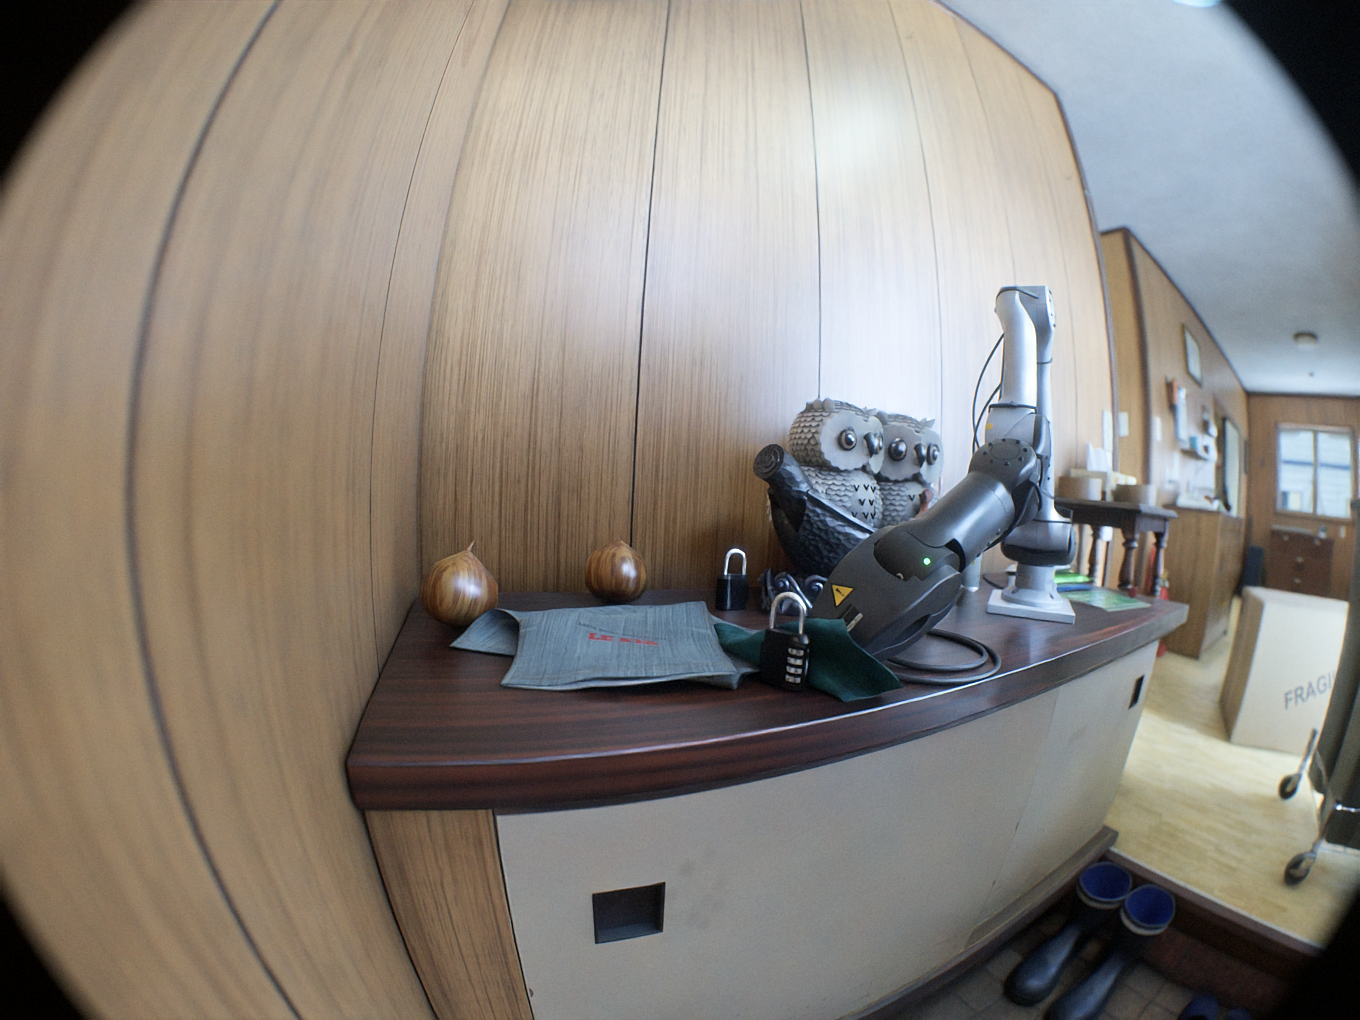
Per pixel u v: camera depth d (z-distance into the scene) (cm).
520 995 31.9
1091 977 54.2
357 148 19.1
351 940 18.0
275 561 17.7
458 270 64.7
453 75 37.5
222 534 12.8
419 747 28.1
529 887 31.9
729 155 76.5
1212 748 104.1
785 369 84.7
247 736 13.3
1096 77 96.6
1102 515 99.5
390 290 36.3
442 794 27.0
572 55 64.0
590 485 75.5
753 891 39.2
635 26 66.4
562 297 70.6
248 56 6.5
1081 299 120.1
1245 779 80.5
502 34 58.8
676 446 79.5
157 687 8.3
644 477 78.3
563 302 70.8
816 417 68.6
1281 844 48.0
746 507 84.8
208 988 5.6
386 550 44.7
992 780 50.5
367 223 25.3
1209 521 186.6
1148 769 105.2
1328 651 72.4
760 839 38.5
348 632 29.7
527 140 64.7
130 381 7.0
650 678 40.6
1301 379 247.6
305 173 14.1
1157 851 70.2
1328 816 32.2
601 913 35.6
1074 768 66.5
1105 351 127.3
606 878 34.0
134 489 7.7
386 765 25.6
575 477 74.6
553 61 63.1
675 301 76.7
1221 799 77.5
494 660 44.9
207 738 10.5
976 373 102.1
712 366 80.1
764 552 87.0
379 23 14.2
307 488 21.8
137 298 6.5
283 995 9.3
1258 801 68.2
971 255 99.4
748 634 51.1
